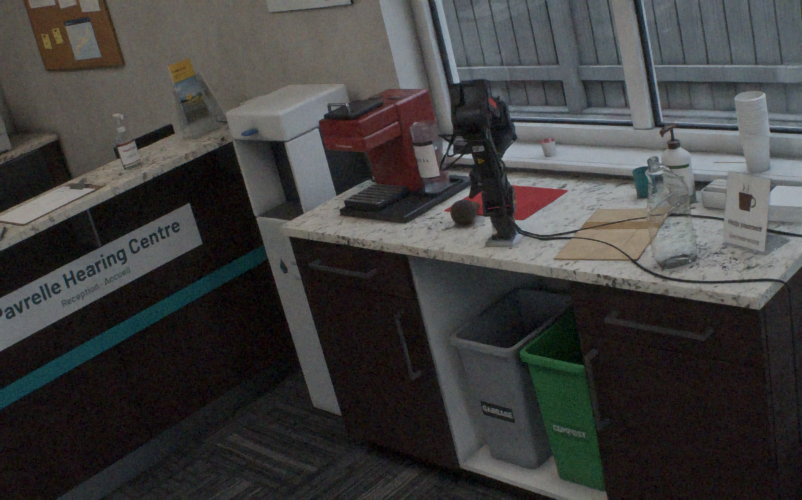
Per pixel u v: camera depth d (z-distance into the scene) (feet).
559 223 8.823
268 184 11.890
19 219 10.589
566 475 9.485
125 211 11.698
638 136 9.670
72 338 11.387
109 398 11.791
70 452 11.495
